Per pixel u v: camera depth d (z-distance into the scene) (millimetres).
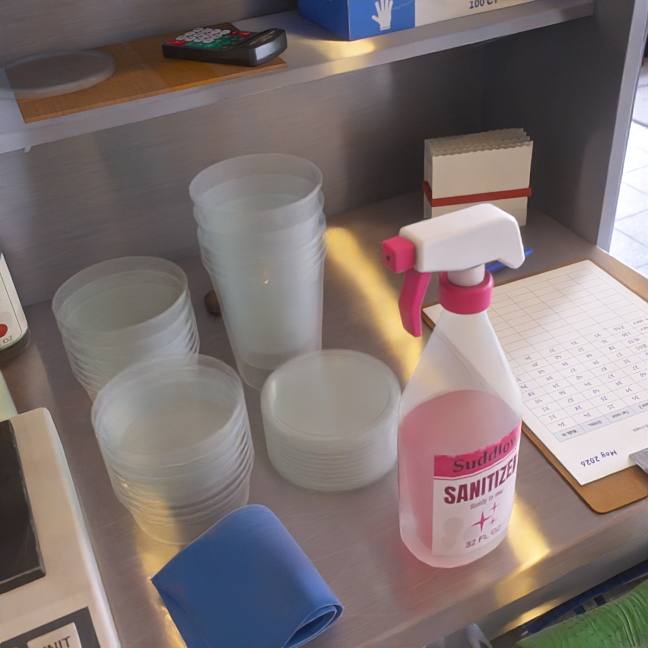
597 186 909
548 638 612
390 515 632
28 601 511
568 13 817
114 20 806
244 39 745
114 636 509
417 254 435
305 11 840
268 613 546
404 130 1033
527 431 693
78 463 705
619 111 845
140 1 808
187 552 579
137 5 809
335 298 889
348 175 1031
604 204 911
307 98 947
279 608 542
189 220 962
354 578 586
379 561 597
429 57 992
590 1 823
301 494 657
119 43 808
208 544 578
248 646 542
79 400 776
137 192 914
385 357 796
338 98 966
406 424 523
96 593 516
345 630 552
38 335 872
